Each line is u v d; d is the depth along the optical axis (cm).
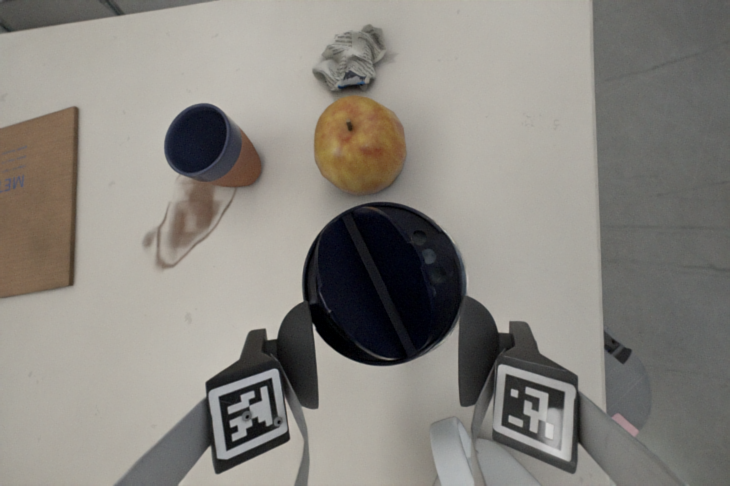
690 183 84.9
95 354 30.6
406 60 27.6
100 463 28.8
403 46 27.9
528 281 23.0
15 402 32.0
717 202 82.9
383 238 11.6
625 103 91.3
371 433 23.9
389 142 20.9
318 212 27.5
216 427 7.7
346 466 24.0
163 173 31.9
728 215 82.0
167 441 6.5
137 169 32.8
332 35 29.7
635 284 84.4
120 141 33.9
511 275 23.3
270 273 27.7
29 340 32.7
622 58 93.2
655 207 85.9
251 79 31.1
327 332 12.9
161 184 31.8
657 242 84.6
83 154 34.8
